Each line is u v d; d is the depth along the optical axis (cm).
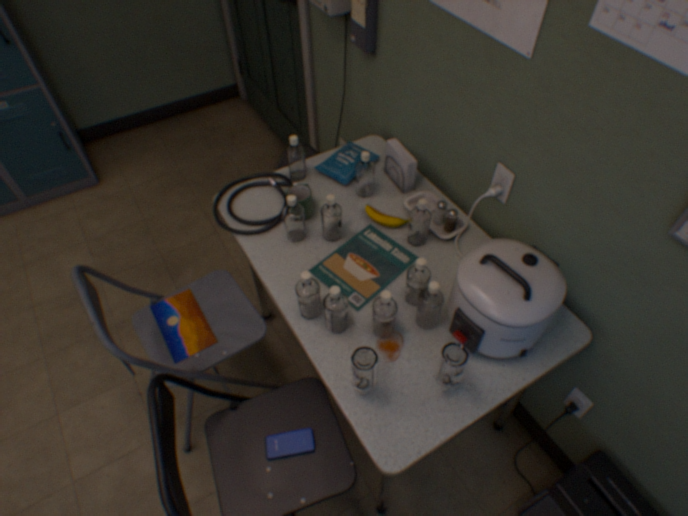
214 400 193.1
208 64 311.6
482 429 186.3
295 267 143.2
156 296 169.4
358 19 161.4
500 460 178.8
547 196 126.7
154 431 106.4
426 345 126.4
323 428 140.5
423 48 145.5
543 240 135.0
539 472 176.2
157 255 242.5
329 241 150.1
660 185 98.4
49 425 186.1
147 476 174.3
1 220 257.7
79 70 273.3
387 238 150.4
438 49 139.8
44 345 208.8
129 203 267.0
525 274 114.1
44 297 225.3
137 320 164.1
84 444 181.5
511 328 110.3
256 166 288.6
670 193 97.2
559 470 176.7
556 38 105.0
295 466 133.5
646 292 112.3
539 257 118.3
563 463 172.8
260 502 127.5
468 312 115.9
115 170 285.3
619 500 132.3
